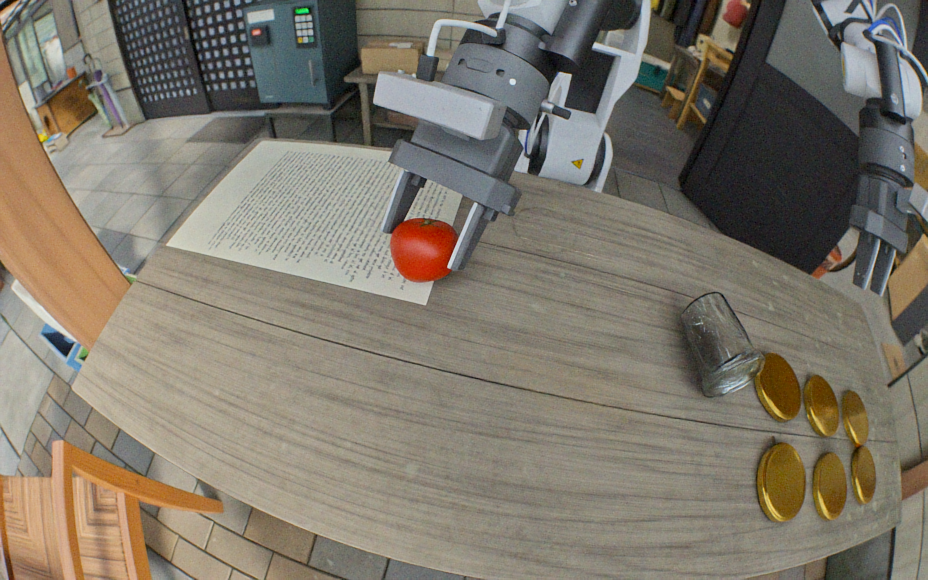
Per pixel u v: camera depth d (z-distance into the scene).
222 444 0.247
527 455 0.259
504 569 0.209
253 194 0.419
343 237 0.378
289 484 0.236
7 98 0.112
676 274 0.377
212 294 0.329
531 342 0.317
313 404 0.274
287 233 0.379
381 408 0.276
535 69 0.239
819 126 0.831
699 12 1.978
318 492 0.235
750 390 0.291
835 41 0.201
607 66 0.536
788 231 1.200
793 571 0.629
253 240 0.372
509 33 0.225
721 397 0.287
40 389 0.887
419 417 0.274
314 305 0.328
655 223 0.429
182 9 1.416
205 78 1.929
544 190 0.446
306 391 0.280
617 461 0.256
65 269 0.258
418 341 0.312
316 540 0.797
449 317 0.327
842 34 0.170
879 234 0.166
